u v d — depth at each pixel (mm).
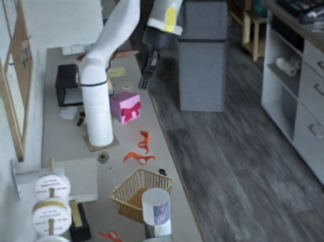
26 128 1370
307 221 2697
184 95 3738
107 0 3418
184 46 3521
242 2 5297
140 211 1375
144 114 1999
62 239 917
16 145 1217
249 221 2721
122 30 1591
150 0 6435
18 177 1168
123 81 2274
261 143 3389
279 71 3374
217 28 3446
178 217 1454
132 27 1604
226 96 4012
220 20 3454
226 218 2751
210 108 3763
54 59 2544
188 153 3326
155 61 1239
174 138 3497
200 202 2881
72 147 1811
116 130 1901
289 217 2732
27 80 1589
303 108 2956
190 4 3508
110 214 1480
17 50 1449
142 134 1850
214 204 2859
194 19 3484
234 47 4909
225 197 2909
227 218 2750
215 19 3460
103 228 1429
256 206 2826
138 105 1944
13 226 1076
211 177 3083
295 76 3295
